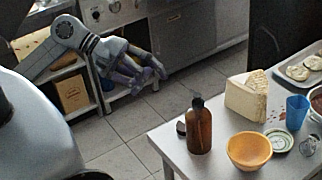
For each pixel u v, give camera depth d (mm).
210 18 2537
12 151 389
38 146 392
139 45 2518
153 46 2370
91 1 1930
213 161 953
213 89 2561
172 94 2563
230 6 2625
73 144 399
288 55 1835
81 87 2271
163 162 1118
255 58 2204
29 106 454
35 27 2395
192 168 942
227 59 2852
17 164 372
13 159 379
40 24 2405
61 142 395
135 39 2534
